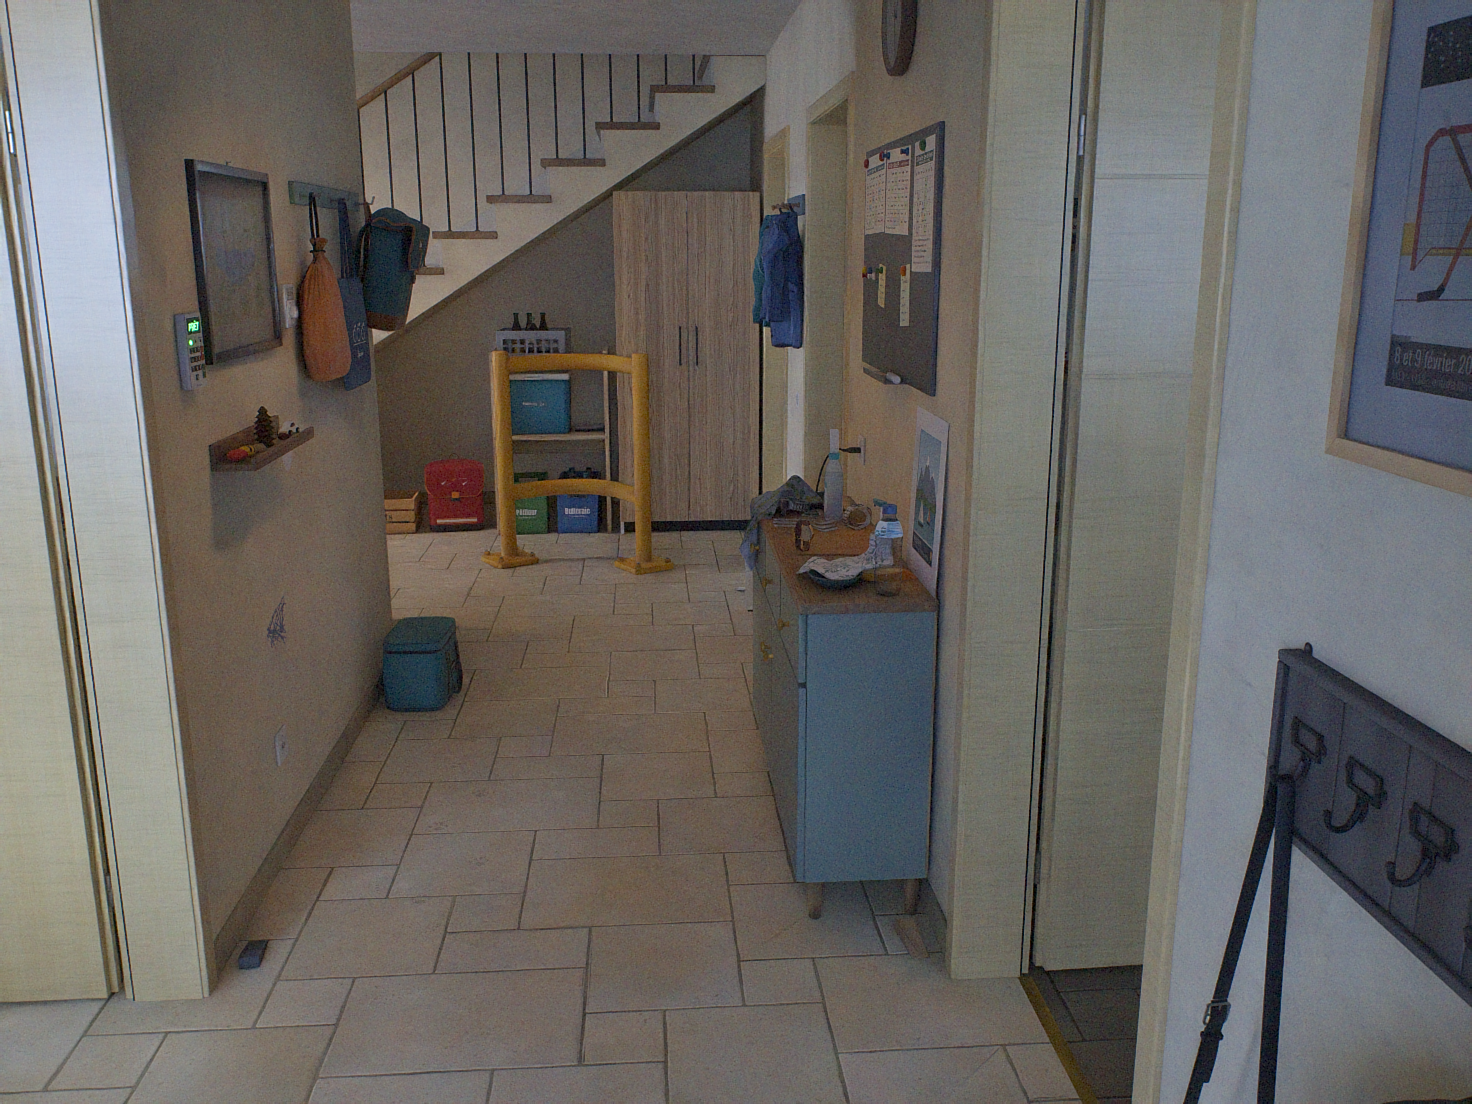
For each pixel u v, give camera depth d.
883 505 2.819
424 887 3.172
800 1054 2.513
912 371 3.049
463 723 4.263
